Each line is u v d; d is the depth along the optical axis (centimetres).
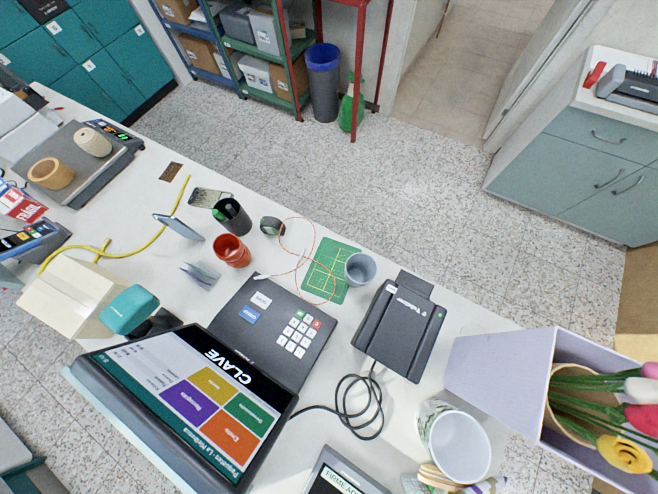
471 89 218.6
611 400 30.1
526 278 150.4
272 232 67.2
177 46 216.5
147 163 83.4
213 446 28.2
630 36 108.2
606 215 138.3
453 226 166.6
